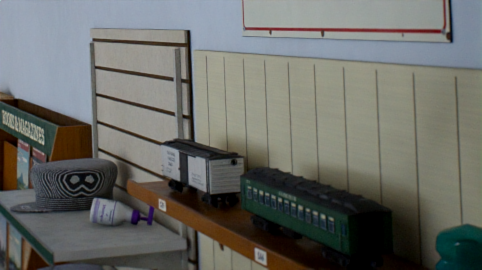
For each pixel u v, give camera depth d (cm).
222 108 214.7
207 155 191.3
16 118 384.4
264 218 166.6
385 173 153.8
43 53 387.1
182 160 201.7
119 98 286.8
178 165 204.6
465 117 134.4
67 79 351.6
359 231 140.0
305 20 179.0
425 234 144.2
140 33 266.2
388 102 152.4
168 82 246.4
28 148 379.9
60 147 318.6
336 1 168.1
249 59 200.5
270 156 192.7
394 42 152.6
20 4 426.9
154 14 259.5
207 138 223.6
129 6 279.8
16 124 385.1
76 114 341.1
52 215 268.0
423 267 143.9
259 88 196.5
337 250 143.2
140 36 266.3
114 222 250.0
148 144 262.9
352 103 162.6
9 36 453.4
